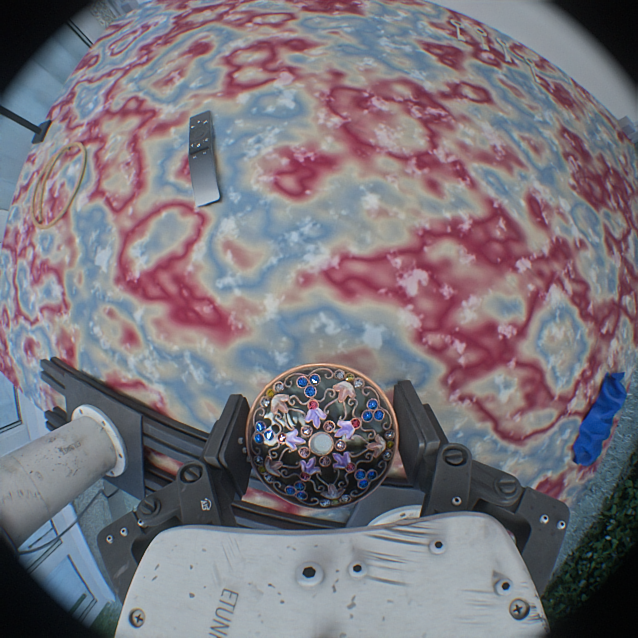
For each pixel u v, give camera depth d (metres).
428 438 0.078
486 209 0.305
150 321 0.318
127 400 0.317
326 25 0.284
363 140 0.301
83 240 0.311
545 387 0.319
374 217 0.308
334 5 0.279
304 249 0.311
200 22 0.281
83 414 0.270
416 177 0.304
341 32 0.286
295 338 0.317
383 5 0.277
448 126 0.297
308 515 0.334
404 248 0.310
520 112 0.291
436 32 0.281
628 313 0.310
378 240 0.309
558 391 0.320
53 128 0.294
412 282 0.312
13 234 0.310
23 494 0.107
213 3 0.276
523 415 0.322
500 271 0.310
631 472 1.110
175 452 0.287
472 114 0.295
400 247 0.310
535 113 0.290
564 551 1.196
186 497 0.063
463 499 0.056
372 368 0.319
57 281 0.315
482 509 0.063
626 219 0.297
